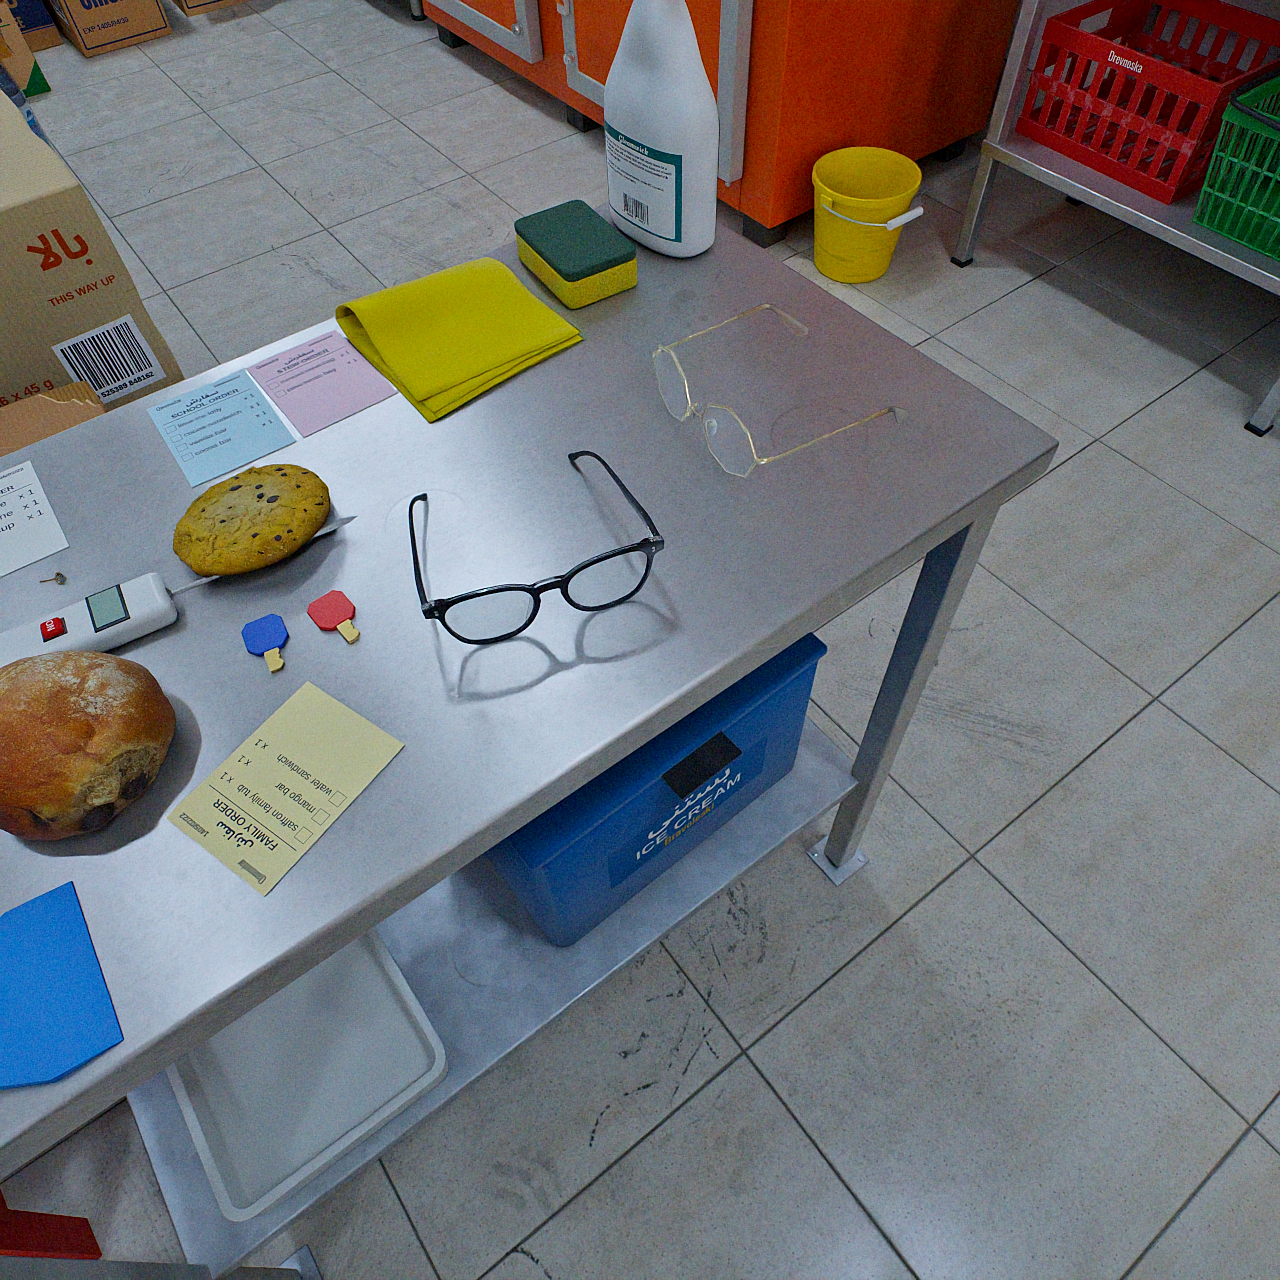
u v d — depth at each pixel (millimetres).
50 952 421
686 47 636
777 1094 1047
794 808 994
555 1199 990
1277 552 1497
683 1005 1105
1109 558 1498
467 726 489
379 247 2125
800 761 1028
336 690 506
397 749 481
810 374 654
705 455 607
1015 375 1778
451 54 2744
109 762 443
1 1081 387
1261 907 1152
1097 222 2088
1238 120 1447
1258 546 1503
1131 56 1566
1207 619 1419
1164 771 1268
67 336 1025
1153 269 1972
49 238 954
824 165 1914
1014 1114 1024
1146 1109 1023
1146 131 1605
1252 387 1735
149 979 415
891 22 1816
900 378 648
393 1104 790
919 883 1185
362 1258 965
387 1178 1008
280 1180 798
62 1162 1027
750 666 530
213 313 1991
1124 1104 1027
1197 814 1228
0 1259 528
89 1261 610
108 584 557
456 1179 1004
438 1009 882
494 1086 1059
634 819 794
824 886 1187
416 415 641
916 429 616
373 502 592
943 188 2197
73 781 432
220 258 2120
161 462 621
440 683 506
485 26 2421
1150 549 1507
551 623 528
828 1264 948
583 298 703
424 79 2648
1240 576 1467
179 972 417
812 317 693
